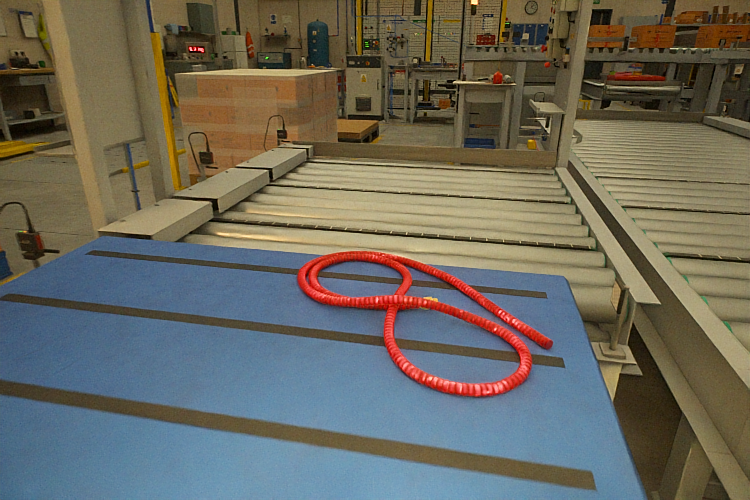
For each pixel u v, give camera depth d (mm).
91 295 830
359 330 732
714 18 10487
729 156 2724
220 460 499
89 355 668
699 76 4664
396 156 2543
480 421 554
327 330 730
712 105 4260
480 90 4443
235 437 528
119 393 595
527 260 1409
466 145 4696
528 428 544
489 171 2372
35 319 755
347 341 703
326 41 13864
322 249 1419
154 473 483
